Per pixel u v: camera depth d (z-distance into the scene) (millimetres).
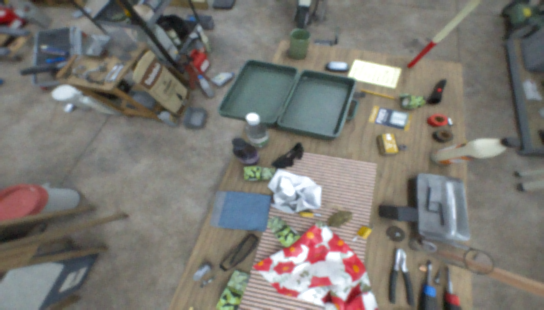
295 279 452
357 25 2006
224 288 464
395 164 577
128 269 1211
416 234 507
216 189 1392
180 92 1492
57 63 1570
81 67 1121
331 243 477
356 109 600
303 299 452
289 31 1974
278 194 492
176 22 1738
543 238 1276
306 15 1675
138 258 1233
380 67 711
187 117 1559
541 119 1500
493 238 1276
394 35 1954
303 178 533
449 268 479
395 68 709
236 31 1974
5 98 1676
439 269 479
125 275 1199
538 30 1663
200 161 1468
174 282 1186
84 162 1465
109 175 1429
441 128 621
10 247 760
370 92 665
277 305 449
